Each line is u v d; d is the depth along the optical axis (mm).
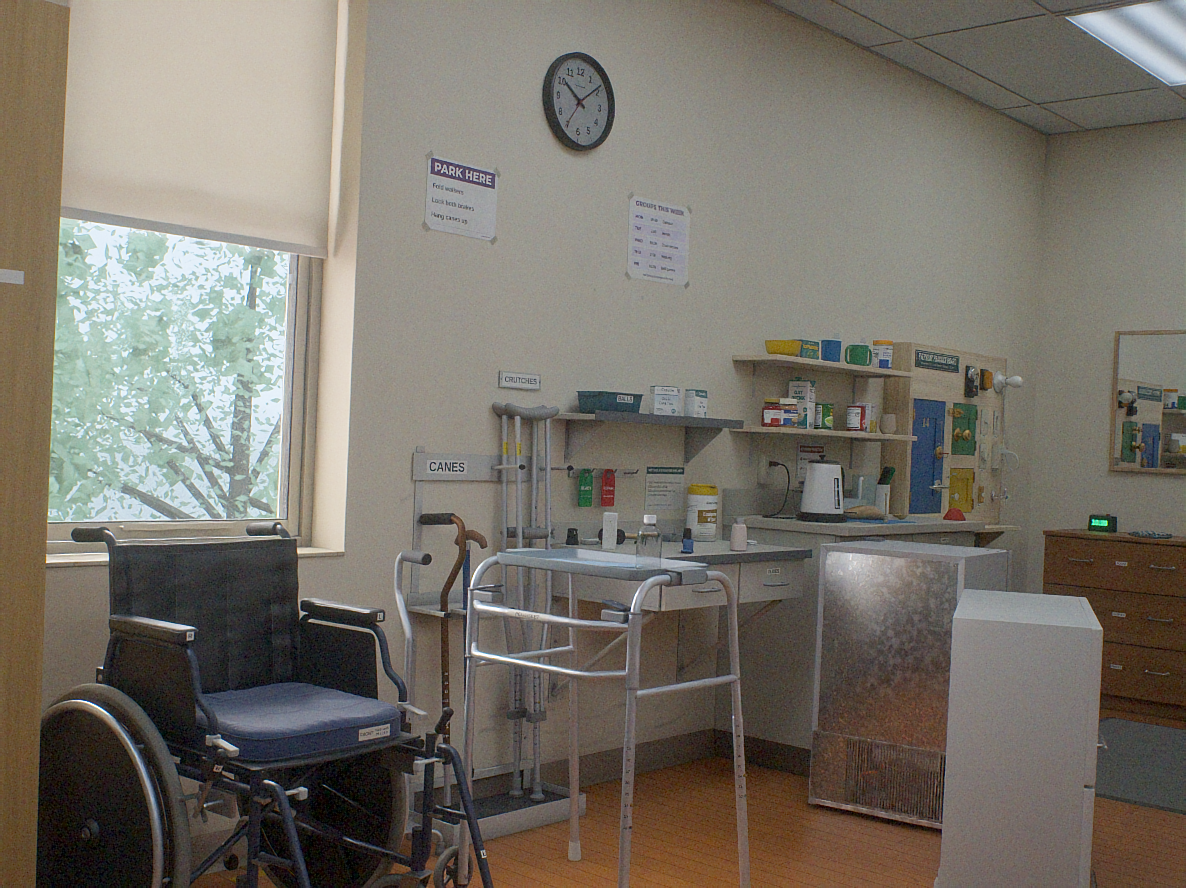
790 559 4472
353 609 3044
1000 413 6362
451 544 4007
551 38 4236
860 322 5657
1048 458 6895
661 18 4628
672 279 4723
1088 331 6766
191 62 3432
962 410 6089
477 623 3298
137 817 2637
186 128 3430
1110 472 6674
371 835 3096
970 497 6179
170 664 2674
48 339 2579
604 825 4019
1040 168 6903
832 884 3555
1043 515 6906
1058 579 6378
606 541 4192
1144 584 6101
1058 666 3189
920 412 5803
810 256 5361
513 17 4111
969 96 6257
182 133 3422
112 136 3281
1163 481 6495
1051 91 6111
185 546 2981
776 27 5132
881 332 5787
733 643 3252
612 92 4398
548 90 4195
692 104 4771
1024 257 6799
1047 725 3196
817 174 5376
